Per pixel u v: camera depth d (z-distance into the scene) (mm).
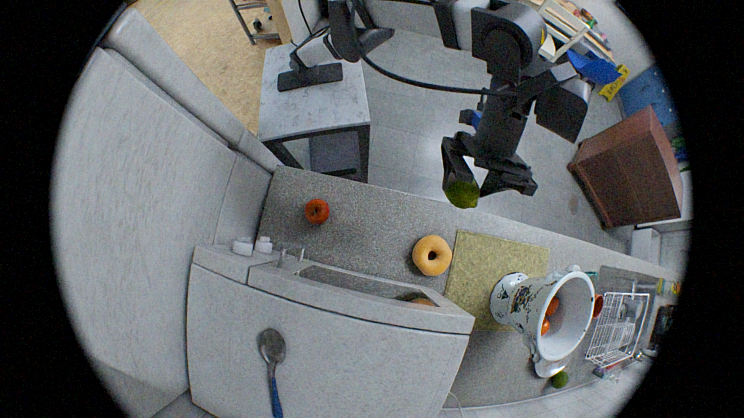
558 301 425
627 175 1013
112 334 138
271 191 599
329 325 302
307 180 605
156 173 229
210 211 382
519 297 447
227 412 267
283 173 606
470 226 598
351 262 579
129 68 130
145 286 222
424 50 1708
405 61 1683
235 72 1652
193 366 279
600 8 908
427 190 1539
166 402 209
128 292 184
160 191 244
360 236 589
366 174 1119
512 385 530
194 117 288
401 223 595
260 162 546
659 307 553
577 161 1473
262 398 278
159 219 250
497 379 535
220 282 305
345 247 584
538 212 1540
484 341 555
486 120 243
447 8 159
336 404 283
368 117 608
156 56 157
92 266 123
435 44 1724
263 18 1607
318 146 1230
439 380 292
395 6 208
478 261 581
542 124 203
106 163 137
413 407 284
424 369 295
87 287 110
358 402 284
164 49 164
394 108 1616
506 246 588
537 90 166
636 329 619
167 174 252
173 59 188
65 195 82
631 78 1384
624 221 1225
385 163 1557
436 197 1534
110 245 156
